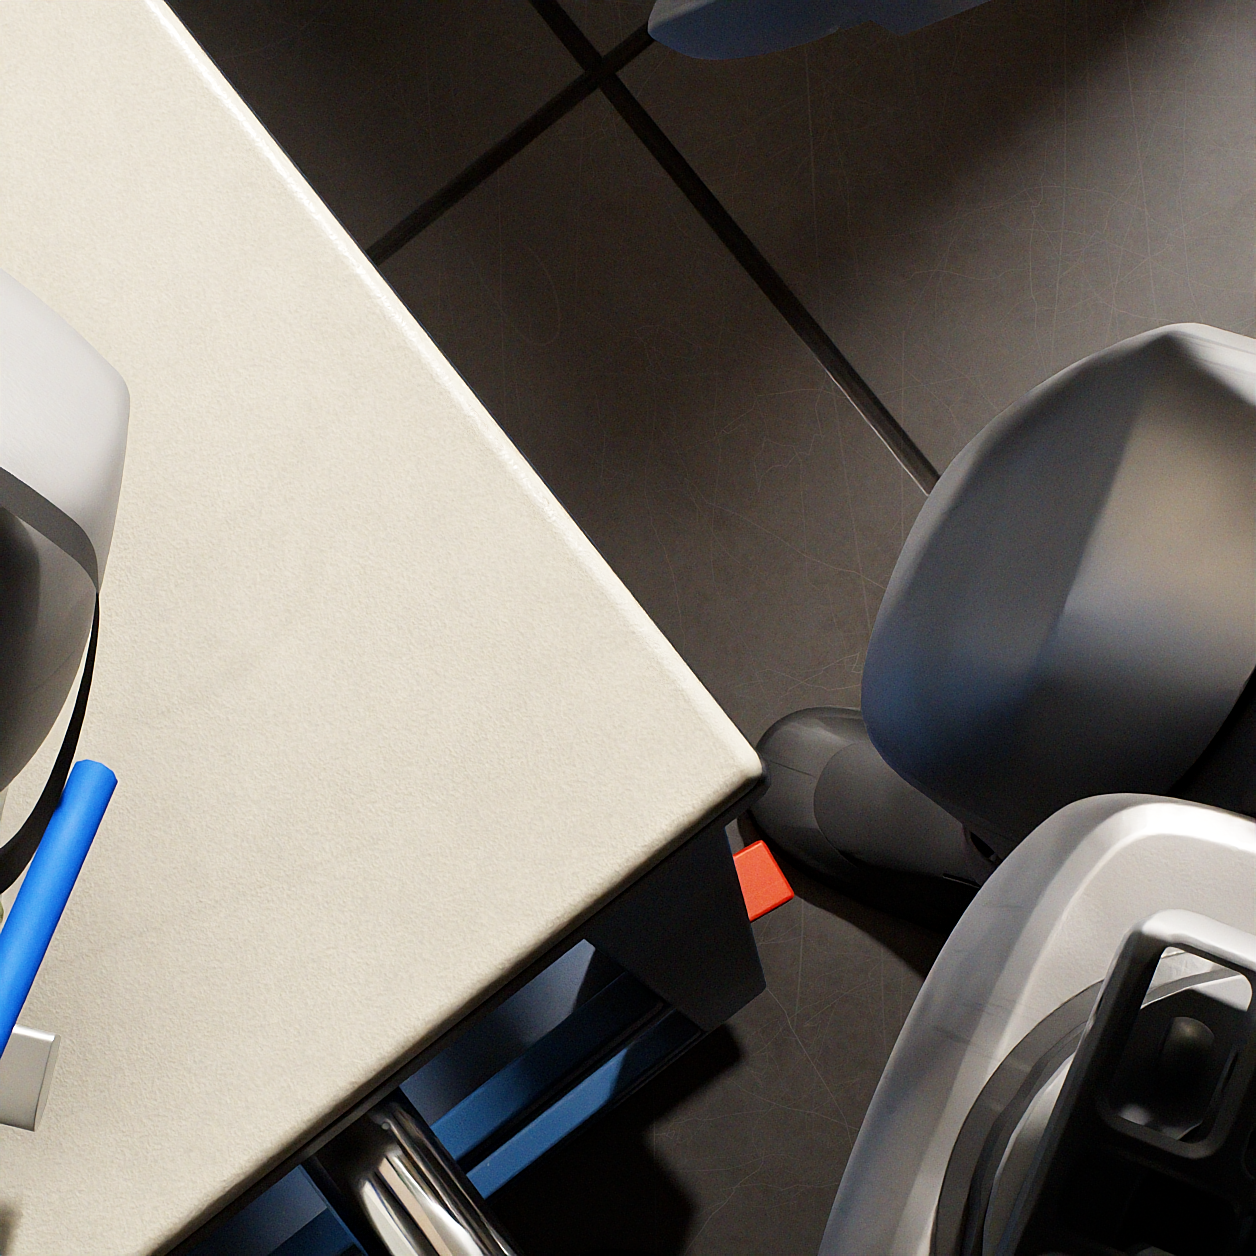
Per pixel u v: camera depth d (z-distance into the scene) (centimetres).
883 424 125.6
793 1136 124.4
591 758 39.7
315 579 40.2
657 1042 109.7
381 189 128.6
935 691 61.3
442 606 40.0
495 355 127.7
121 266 40.8
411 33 128.9
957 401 125.3
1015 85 125.8
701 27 55.9
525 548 39.9
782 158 126.7
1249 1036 42.0
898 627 65.3
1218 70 124.9
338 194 128.8
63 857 24.8
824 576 125.5
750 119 127.0
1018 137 125.7
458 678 39.9
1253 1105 41.7
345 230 41.0
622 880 39.6
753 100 127.0
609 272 127.3
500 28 128.5
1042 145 125.5
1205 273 124.5
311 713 40.1
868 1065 124.2
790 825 123.1
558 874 39.6
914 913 122.8
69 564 25.6
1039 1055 47.8
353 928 39.9
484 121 128.3
